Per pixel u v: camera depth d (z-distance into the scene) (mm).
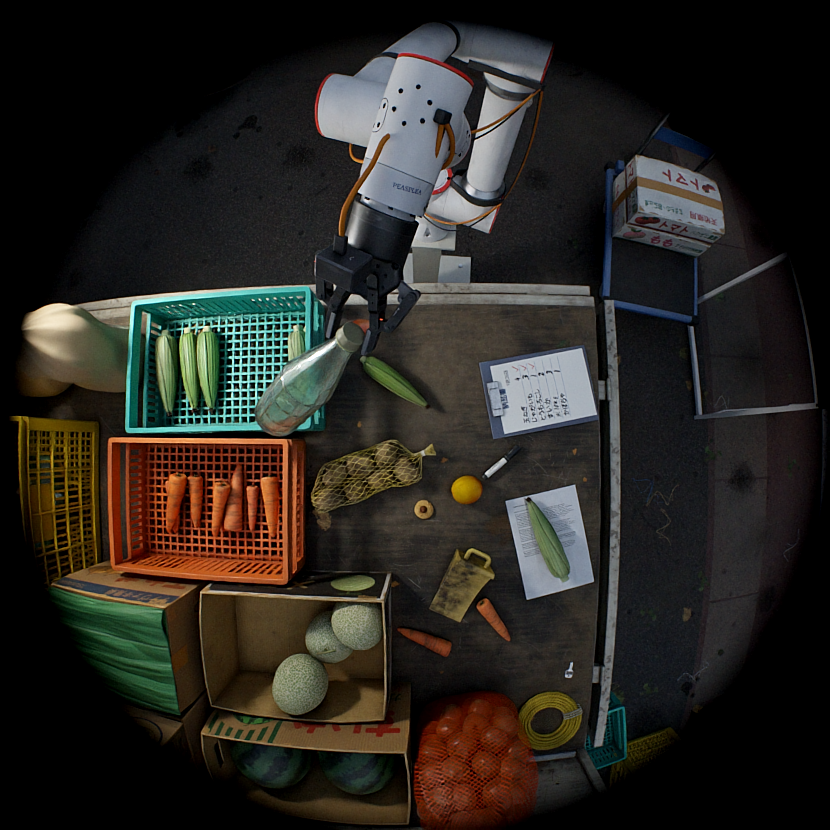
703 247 1414
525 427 1022
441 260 1703
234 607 991
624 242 1512
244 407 1012
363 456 980
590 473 1022
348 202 303
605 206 1547
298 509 985
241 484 985
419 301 1048
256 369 1017
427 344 1035
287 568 864
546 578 1011
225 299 910
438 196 901
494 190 848
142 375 997
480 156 759
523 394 1025
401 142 309
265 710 829
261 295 901
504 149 729
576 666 1002
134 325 891
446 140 321
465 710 950
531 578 1011
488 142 717
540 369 1028
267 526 1016
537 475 1022
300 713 795
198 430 876
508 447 1025
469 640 1005
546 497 1019
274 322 1021
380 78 383
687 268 1509
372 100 370
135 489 1019
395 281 406
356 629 802
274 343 1023
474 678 1001
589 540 1015
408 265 1702
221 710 827
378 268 403
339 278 335
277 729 781
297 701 784
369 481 992
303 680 805
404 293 416
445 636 1005
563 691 999
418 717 996
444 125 301
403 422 1027
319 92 372
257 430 904
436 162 331
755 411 1307
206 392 977
